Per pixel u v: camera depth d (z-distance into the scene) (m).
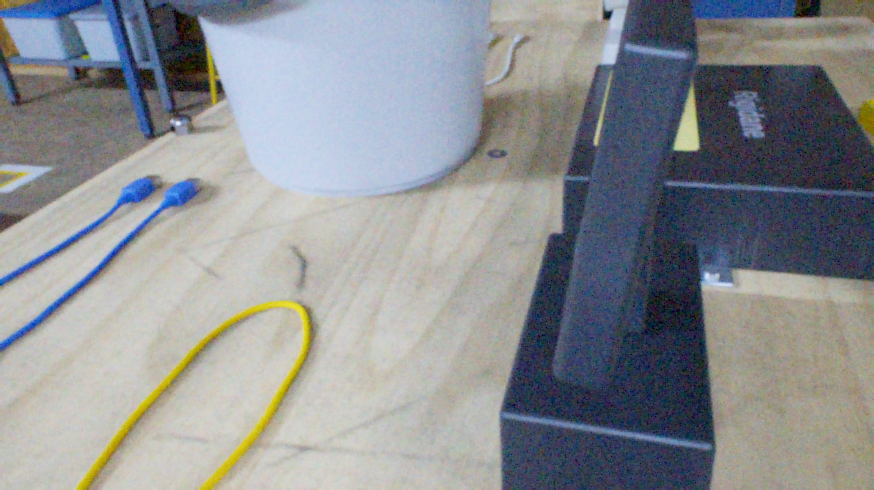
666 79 0.186
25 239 0.549
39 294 0.479
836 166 0.445
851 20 0.982
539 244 0.499
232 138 0.720
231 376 0.392
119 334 0.433
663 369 0.295
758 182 0.432
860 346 0.388
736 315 0.416
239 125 0.599
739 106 0.548
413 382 0.378
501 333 0.412
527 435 0.279
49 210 0.592
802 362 0.378
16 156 2.828
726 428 0.340
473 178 0.604
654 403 0.278
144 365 0.405
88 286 0.484
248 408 0.369
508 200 0.563
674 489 0.273
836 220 0.426
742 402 0.354
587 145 0.498
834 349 0.386
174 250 0.521
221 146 0.701
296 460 0.336
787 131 0.499
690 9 0.218
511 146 0.663
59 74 3.833
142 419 0.367
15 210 2.392
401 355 0.399
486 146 0.666
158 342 0.424
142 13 2.992
